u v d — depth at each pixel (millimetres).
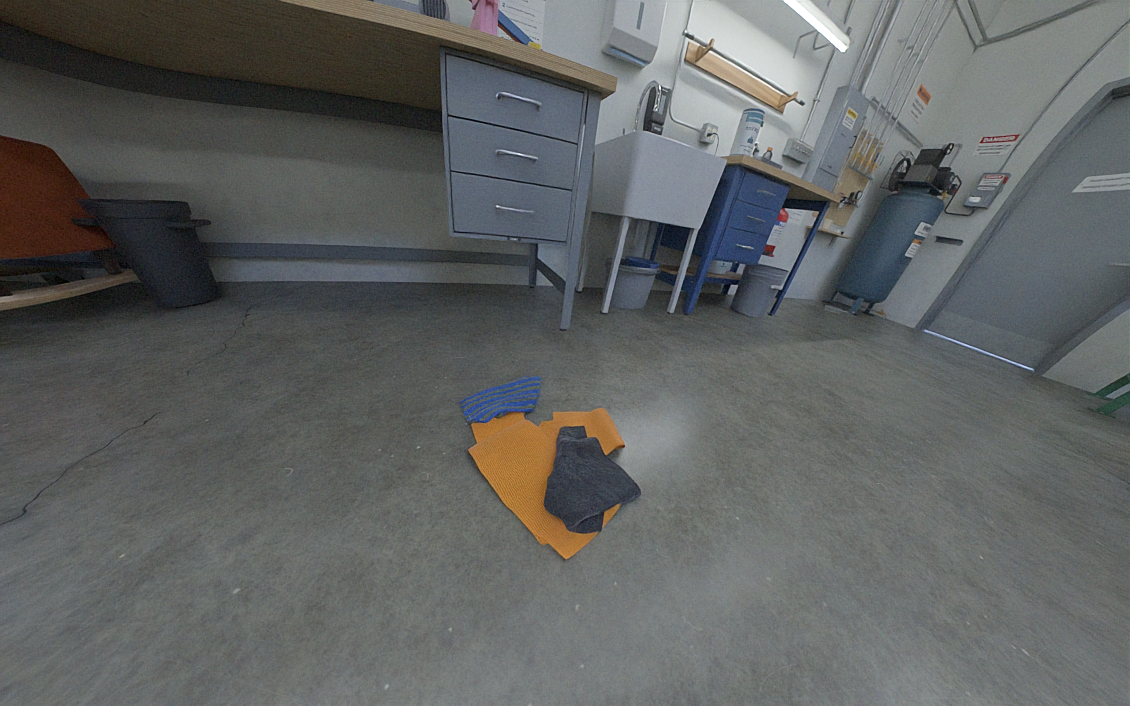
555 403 772
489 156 784
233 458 471
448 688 279
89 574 288
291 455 502
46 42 705
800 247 2607
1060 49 1726
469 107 705
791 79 1673
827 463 695
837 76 1764
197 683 237
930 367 1583
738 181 1331
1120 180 1639
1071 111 1706
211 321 883
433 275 1587
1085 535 553
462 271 1635
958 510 588
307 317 1011
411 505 463
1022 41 1843
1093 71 1642
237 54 684
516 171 830
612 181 1289
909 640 354
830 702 294
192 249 916
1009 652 344
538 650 323
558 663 314
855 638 357
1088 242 1746
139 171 915
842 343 1721
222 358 718
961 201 2273
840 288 2871
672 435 720
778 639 354
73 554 300
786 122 1834
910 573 447
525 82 716
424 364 848
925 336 2446
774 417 855
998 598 412
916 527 538
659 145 1099
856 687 307
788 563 454
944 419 997
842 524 533
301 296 1179
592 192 1504
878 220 2492
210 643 264
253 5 475
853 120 1891
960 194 2273
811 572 442
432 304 1297
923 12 1627
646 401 840
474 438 619
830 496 597
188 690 232
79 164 847
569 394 818
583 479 525
